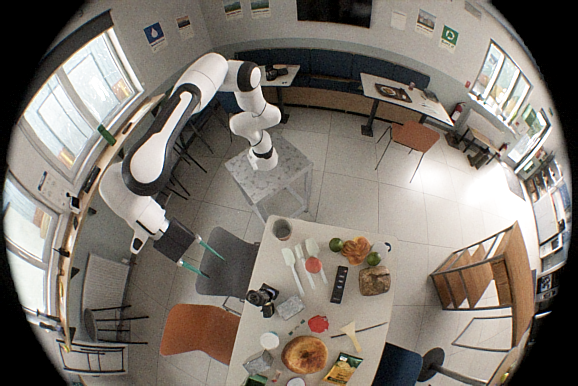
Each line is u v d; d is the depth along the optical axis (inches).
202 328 34.69
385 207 66.52
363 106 85.67
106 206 45.79
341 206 68.40
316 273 31.23
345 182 73.24
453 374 17.53
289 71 70.43
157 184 9.82
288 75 68.00
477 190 64.89
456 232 56.99
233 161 43.51
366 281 27.18
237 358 24.08
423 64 57.44
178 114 10.44
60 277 18.04
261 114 27.26
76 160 29.38
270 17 59.07
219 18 58.91
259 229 66.66
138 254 64.10
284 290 30.22
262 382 19.74
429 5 22.69
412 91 61.17
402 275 53.50
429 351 35.84
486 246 49.83
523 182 60.24
